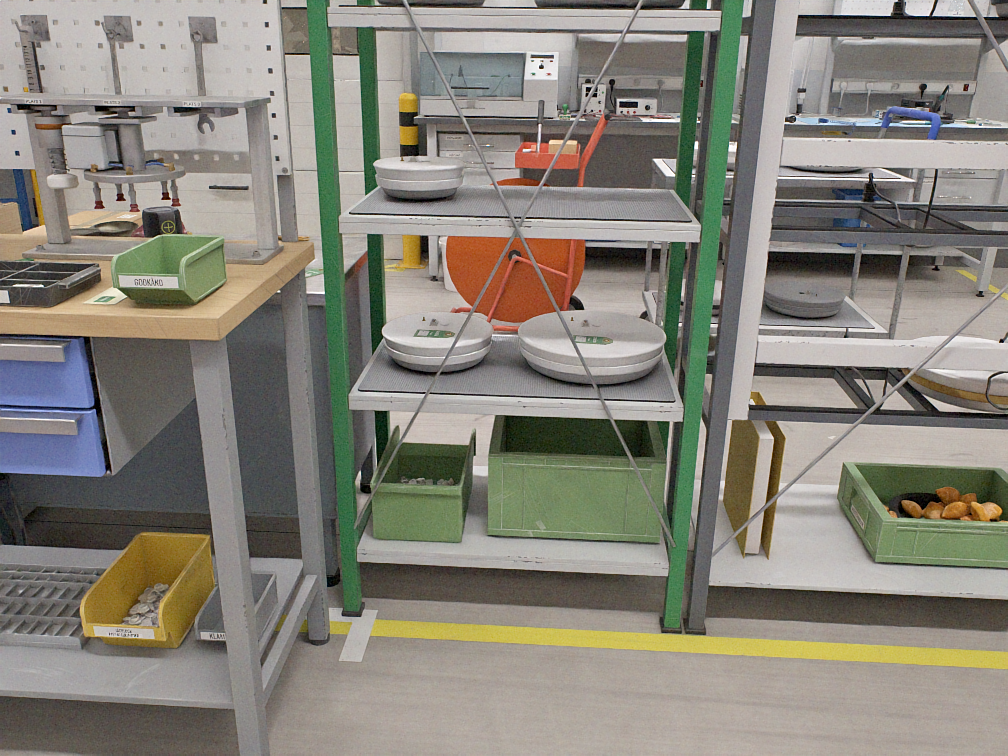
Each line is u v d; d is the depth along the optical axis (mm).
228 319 1237
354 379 2182
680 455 1829
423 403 1825
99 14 1515
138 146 1436
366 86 2002
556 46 5103
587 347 1866
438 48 5066
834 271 5247
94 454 1301
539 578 2180
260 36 1510
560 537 2003
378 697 1776
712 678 1842
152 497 2061
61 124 1426
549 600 2094
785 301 3598
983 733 1702
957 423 1877
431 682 1820
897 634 1988
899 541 1980
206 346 1235
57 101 1383
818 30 1654
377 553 1968
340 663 1872
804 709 1758
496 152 4669
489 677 1836
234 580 1375
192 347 1237
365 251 2218
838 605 2089
